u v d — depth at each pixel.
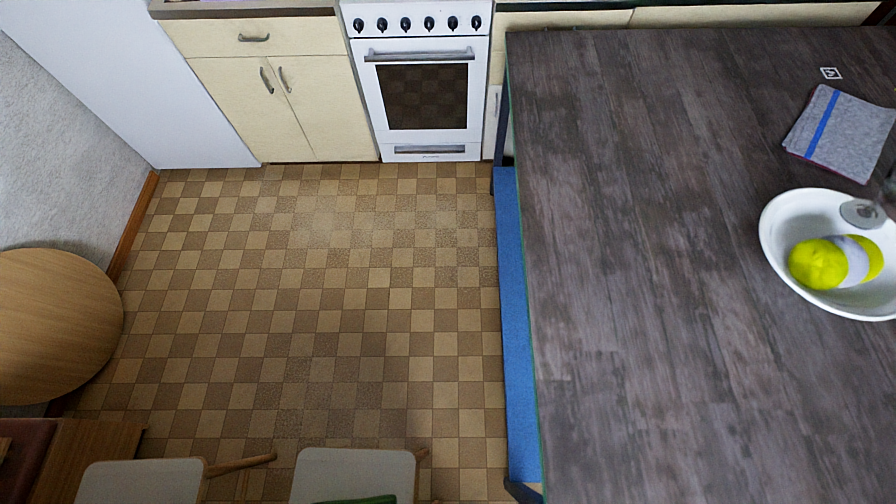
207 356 1.588
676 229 0.872
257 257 1.788
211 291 1.717
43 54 1.384
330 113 1.623
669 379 0.729
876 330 0.762
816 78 1.076
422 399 1.497
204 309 1.680
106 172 1.715
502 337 1.377
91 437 1.224
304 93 1.530
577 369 0.740
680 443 0.680
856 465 0.660
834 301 0.775
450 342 1.593
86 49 1.367
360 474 0.996
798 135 0.966
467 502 1.343
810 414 0.697
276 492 1.368
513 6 1.213
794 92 1.054
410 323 1.633
